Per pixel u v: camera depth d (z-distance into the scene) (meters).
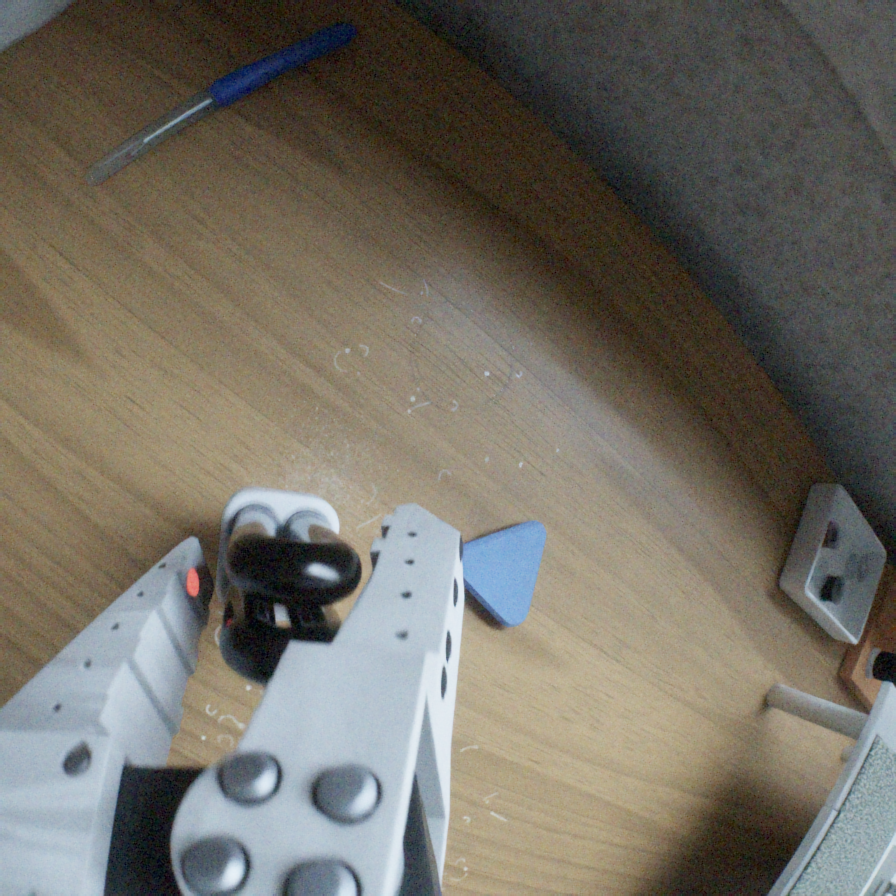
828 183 0.184
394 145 0.192
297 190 0.179
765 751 0.280
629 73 0.202
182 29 0.159
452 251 0.201
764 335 0.298
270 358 0.176
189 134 0.163
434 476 0.197
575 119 0.247
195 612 0.099
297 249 0.179
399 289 0.193
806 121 0.167
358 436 0.187
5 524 0.141
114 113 0.152
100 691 0.063
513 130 0.212
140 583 0.091
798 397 0.322
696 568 0.248
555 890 0.220
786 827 0.302
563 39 0.204
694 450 0.247
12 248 0.140
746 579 0.264
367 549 0.188
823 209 0.197
